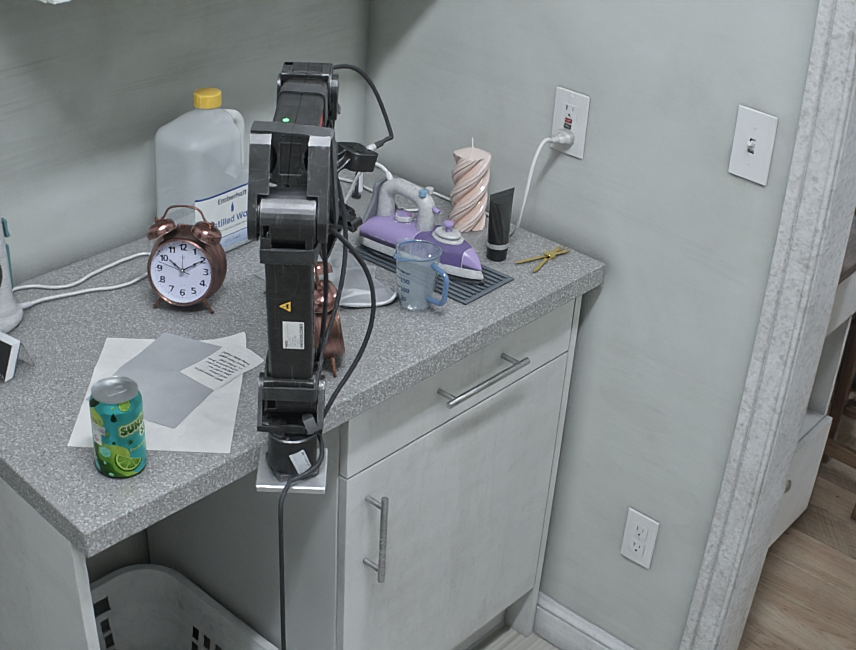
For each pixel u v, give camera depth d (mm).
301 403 1405
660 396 2076
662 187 1927
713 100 1804
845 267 2356
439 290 1906
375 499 1844
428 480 1942
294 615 2011
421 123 2257
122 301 1819
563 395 2191
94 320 1763
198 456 1483
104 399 1385
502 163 2151
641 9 1836
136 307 1806
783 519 2703
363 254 2003
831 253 1798
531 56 2022
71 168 1866
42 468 1433
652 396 2089
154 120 1961
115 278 1884
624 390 2129
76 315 1772
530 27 2001
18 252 1846
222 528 2081
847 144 1682
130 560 2319
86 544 1341
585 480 2271
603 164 1995
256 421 1560
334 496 1801
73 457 1459
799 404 1957
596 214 2042
